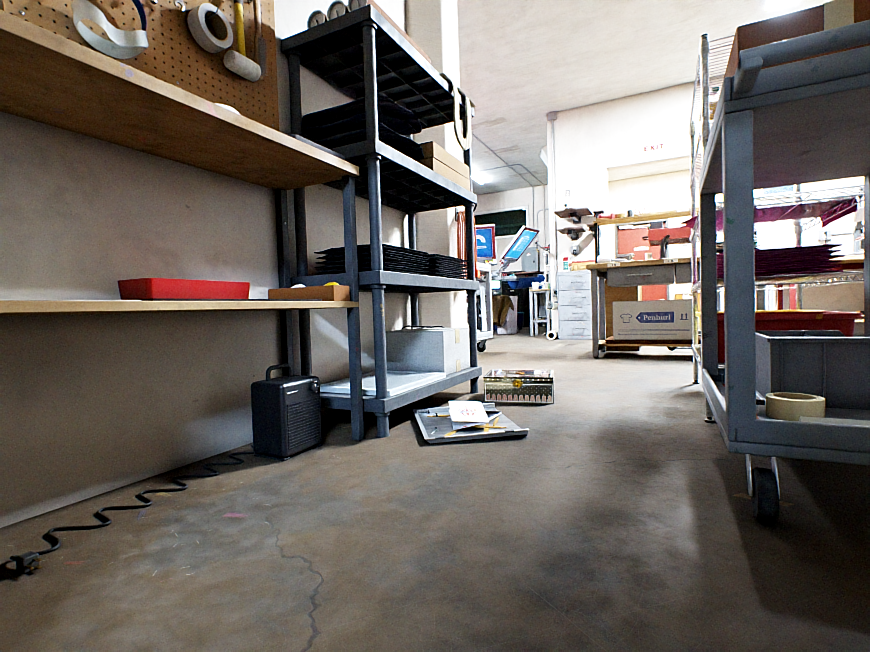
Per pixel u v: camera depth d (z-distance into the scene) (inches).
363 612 25.48
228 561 31.23
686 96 211.61
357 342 59.51
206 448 54.31
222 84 55.89
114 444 45.31
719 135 37.84
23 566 30.38
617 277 138.40
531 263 383.59
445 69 100.70
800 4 157.31
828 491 39.34
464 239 101.32
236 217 58.60
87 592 28.19
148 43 47.92
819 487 40.23
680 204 353.57
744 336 33.43
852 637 22.43
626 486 41.82
